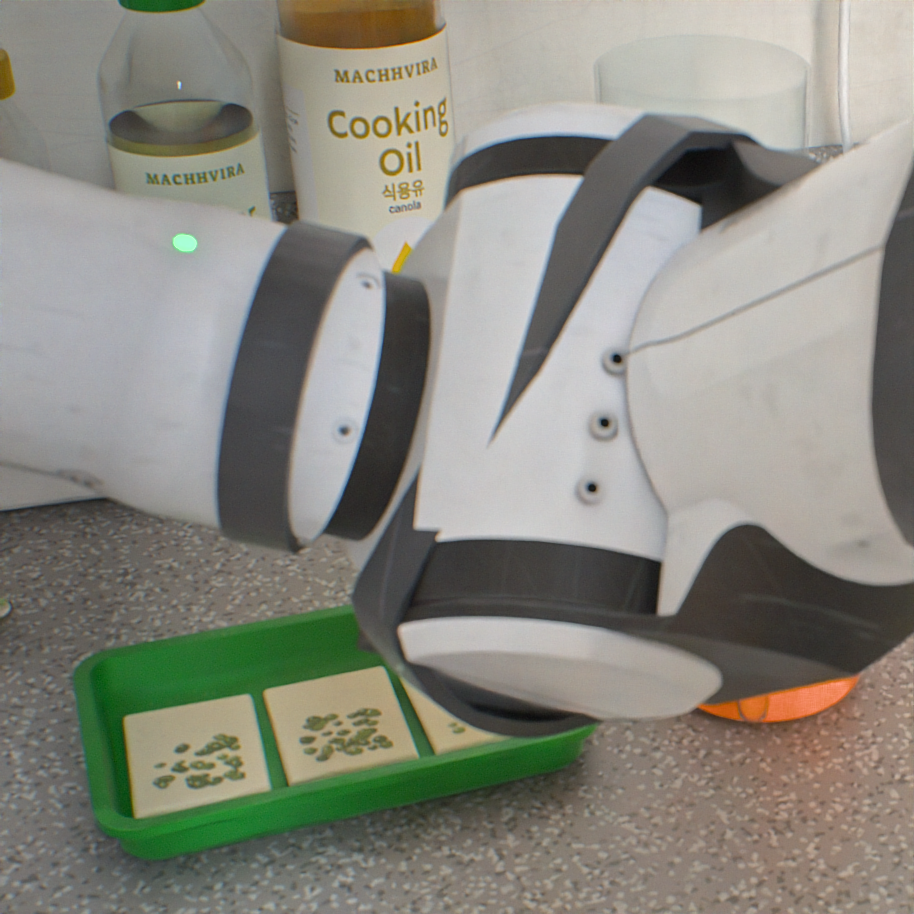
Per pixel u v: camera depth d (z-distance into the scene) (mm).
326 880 633
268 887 629
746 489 395
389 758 674
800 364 368
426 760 653
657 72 1026
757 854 652
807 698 710
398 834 654
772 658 421
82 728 661
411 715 706
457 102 998
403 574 419
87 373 403
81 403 406
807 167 430
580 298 419
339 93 834
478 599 409
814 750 702
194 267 413
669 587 409
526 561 408
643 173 419
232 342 412
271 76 959
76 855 638
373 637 429
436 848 648
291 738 682
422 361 437
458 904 625
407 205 868
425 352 439
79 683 683
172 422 412
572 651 408
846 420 364
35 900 619
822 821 668
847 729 714
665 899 631
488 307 427
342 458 428
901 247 337
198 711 693
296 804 637
